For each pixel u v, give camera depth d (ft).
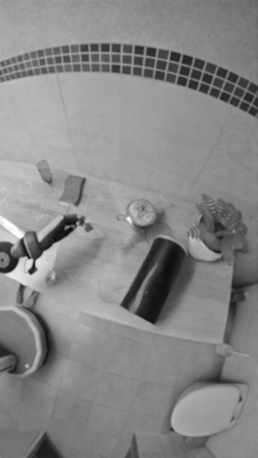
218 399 2.103
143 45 0.666
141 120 1.187
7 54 0.725
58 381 3.343
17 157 1.997
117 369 3.579
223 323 1.436
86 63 0.837
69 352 3.675
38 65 0.848
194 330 1.417
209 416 1.960
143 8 0.445
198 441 2.084
